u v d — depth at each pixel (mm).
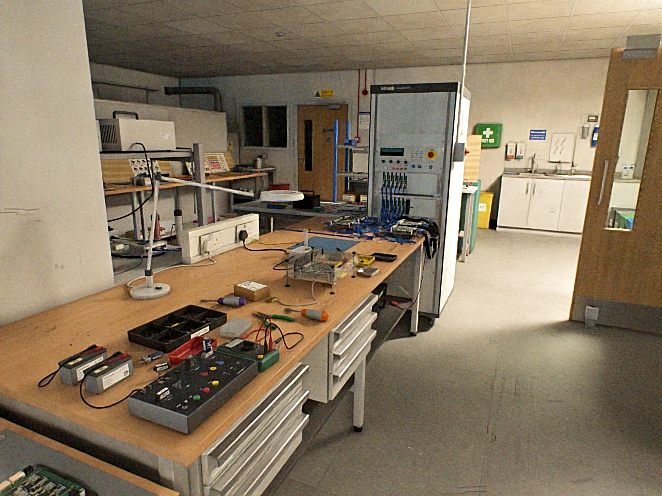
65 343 1200
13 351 1150
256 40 5547
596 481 1787
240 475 970
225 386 928
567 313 3555
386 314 2785
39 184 1363
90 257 1557
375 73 7539
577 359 2798
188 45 5921
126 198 5083
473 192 4746
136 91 8263
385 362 2719
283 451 1160
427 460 1889
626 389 2464
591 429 2113
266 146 8765
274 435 1101
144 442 826
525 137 6826
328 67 7511
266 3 4022
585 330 3236
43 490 741
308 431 1656
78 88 1445
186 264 1966
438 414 2209
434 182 2964
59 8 1359
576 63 6347
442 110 2842
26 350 1157
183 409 845
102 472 818
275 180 8810
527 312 3561
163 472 872
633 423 2163
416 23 4617
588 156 6543
